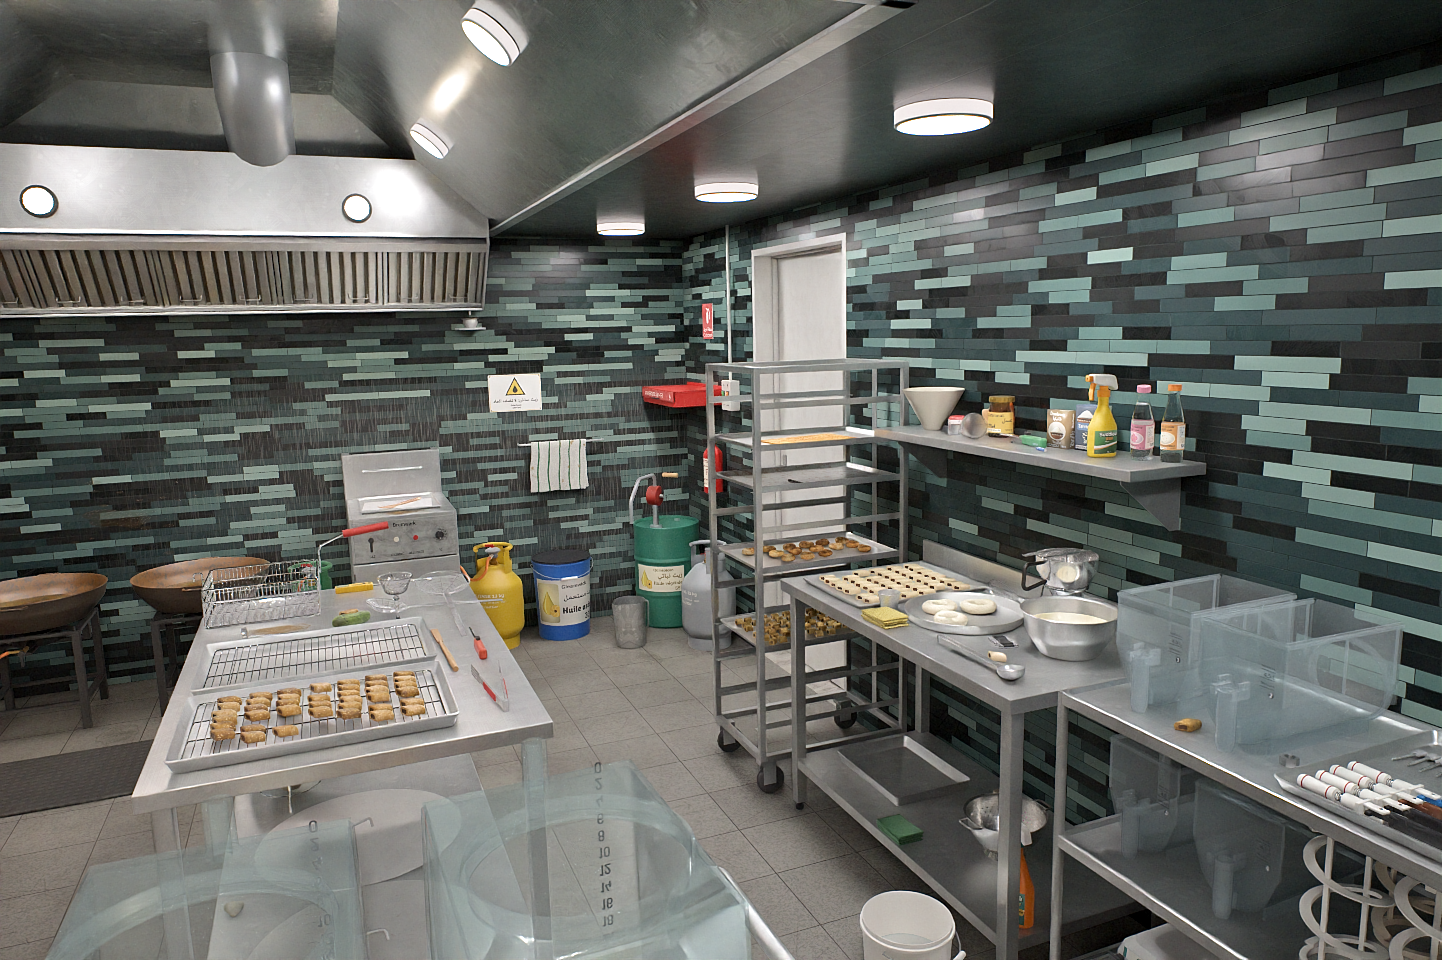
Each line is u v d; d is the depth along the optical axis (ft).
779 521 16.926
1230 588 8.043
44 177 13.844
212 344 16.271
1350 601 7.098
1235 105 7.638
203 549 16.635
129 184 14.248
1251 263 7.621
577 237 18.381
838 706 13.899
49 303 14.865
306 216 15.204
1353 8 5.553
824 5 5.612
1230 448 7.934
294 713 7.413
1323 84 6.972
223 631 9.810
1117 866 7.057
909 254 11.944
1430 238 6.392
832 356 14.791
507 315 18.075
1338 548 7.150
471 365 17.945
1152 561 8.787
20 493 15.510
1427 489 6.537
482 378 18.053
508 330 18.119
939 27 5.727
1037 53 6.342
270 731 7.295
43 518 15.676
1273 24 5.826
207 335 16.225
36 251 14.118
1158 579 8.740
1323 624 7.308
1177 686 7.419
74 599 14.268
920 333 11.864
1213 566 8.181
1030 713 10.531
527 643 18.011
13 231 13.790
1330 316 7.063
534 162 11.820
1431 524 6.532
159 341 15.969
